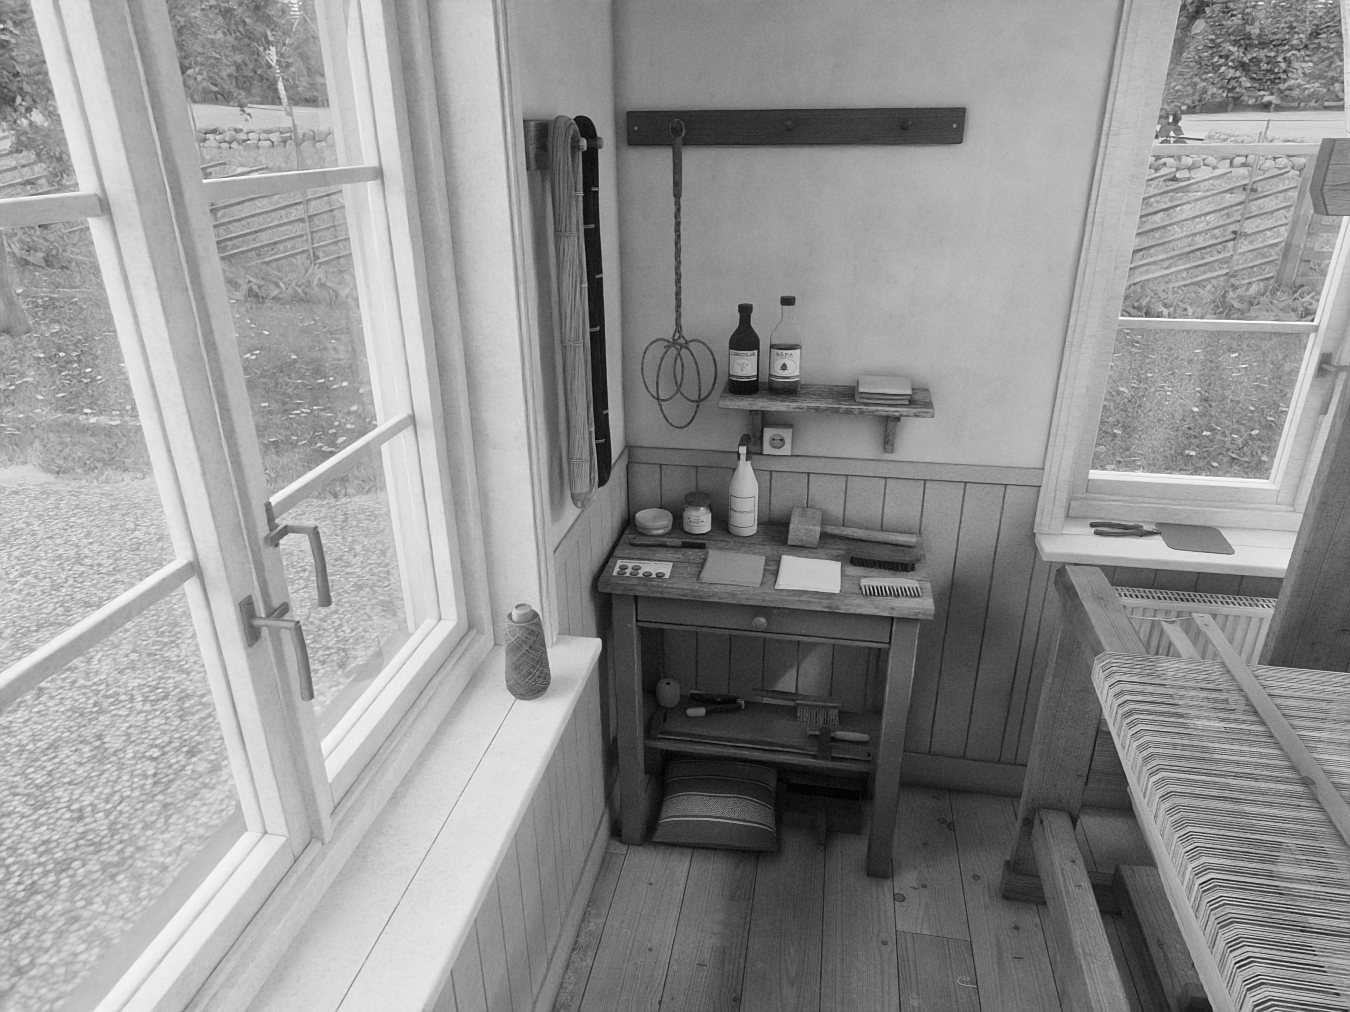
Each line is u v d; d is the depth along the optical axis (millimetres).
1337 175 1432
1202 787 1218
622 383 2188
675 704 2371
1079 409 2018
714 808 2315
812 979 1953
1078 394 2006
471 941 1418
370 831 1264
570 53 1620
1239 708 1374
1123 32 1720
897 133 1855
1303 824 1150
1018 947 2024
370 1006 1013
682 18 1859
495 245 1398
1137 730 1334
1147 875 2005
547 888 1826
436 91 1323
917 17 1781
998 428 2079
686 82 1906
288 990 1033
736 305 2077
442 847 1234
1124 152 1800
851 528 2152
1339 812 1154
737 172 1960
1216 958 1020
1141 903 1933
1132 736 1333
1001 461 2109
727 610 1990
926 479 2154
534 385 1504
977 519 2177
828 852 2291
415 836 1254
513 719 1498
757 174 1954
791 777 2553
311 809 1155
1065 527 2181
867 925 2082
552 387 1644
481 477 1570
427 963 1064
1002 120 1826
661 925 2087
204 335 905
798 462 2194
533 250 1494
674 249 2052
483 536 1619
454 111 1328
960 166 1874
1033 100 1801
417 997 1023
